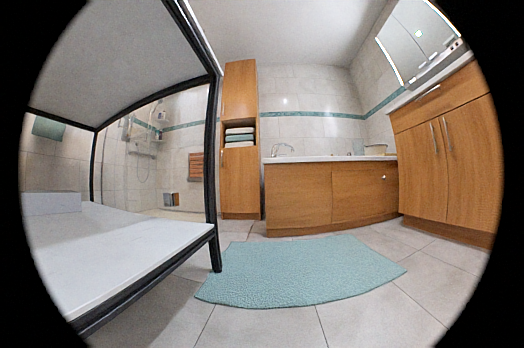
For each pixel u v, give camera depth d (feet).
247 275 1.476
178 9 0.530
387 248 1.476
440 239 0.888
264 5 2.586
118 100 1.559
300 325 0.683
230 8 2.618
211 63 1.405
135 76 1.238
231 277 1.425
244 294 1.116
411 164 1.782
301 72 5.607
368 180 2.665
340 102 5.367
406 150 1.896
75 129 1.575
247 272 1.540
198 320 0.706
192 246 1.025
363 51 3.711
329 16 2.690
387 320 0.401
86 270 0.228
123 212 1.571
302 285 1.211
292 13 2.875
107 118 1.918
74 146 1.627
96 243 0.503
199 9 2.388
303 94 5.529
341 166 2.753
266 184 2.865
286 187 2.828
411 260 0.936
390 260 1.141
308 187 2.790
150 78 1.415
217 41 4.146
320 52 4.760
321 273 1.378
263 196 5.411
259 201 4.248
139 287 0.414
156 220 1.454
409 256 1.031
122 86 1.293
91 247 0.426
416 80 1.669
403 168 2.026
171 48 1.040
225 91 4.587
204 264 1.708
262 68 5.780
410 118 1.631
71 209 0.810
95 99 1.178
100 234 0.656
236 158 4.387
